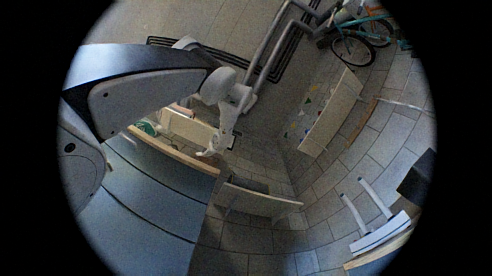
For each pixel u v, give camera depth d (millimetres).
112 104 67
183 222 221
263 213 715
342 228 449
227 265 363
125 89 75
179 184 313
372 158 470
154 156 340
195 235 206
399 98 307
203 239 449
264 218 738
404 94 265
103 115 60
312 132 915
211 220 576
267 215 733
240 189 575
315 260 446
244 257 432
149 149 349
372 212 323
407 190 133
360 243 201
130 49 79
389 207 239
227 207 673
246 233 584
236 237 536
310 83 1737
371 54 414
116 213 126
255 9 1199
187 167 388
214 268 326
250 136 1965
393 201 231
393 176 287
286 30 1209
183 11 1156
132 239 111
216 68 278
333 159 832
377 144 457
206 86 276
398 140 305
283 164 1627
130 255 80
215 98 346
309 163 1135
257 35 1469
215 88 279
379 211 285
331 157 864
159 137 936
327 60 1335
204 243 431
